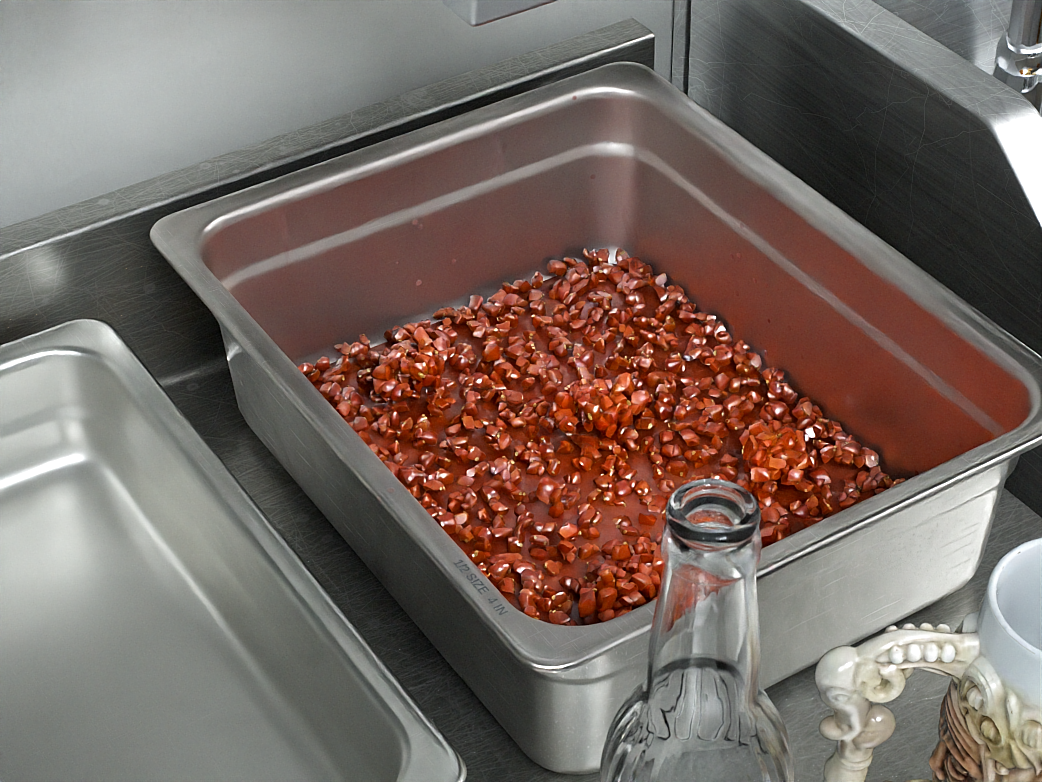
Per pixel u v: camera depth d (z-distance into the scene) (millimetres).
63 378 930
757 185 957
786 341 972
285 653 825
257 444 968
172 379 1000
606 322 1019
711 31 1085
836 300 932
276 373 844
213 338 1003
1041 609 733
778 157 1074
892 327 905
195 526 878
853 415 944
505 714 808
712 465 940
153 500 912
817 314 945
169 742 826
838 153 1028
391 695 762
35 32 912
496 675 798
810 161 1051
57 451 949
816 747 823
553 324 1019
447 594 809
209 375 1007
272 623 832
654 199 1032
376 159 968
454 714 839
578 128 1023
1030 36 1200
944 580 863
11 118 928
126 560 906
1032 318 946
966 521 843
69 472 948
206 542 871
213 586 876
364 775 789
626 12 1094
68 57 927
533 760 808
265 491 943
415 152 976
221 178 958
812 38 1013
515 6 722
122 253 948
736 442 952
